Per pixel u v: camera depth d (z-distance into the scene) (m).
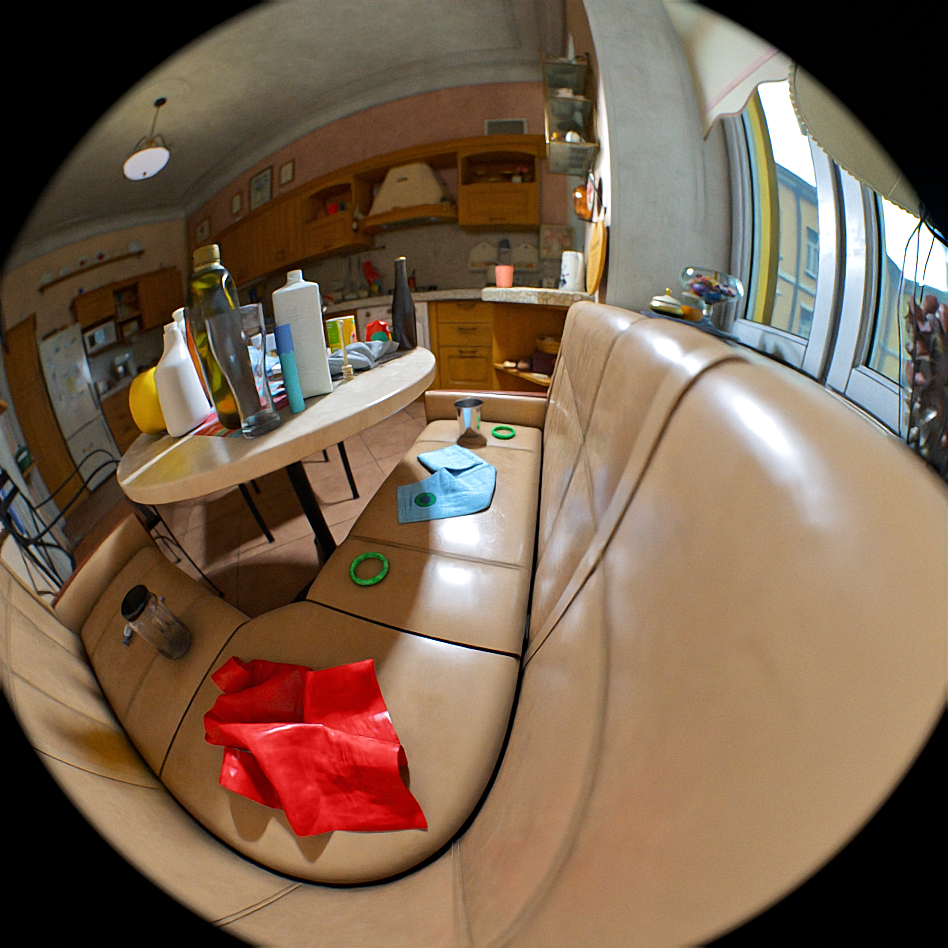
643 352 0.183
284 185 1.692
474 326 1.926
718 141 0.279
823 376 0.293
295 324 0.343
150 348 2.134
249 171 1.496
